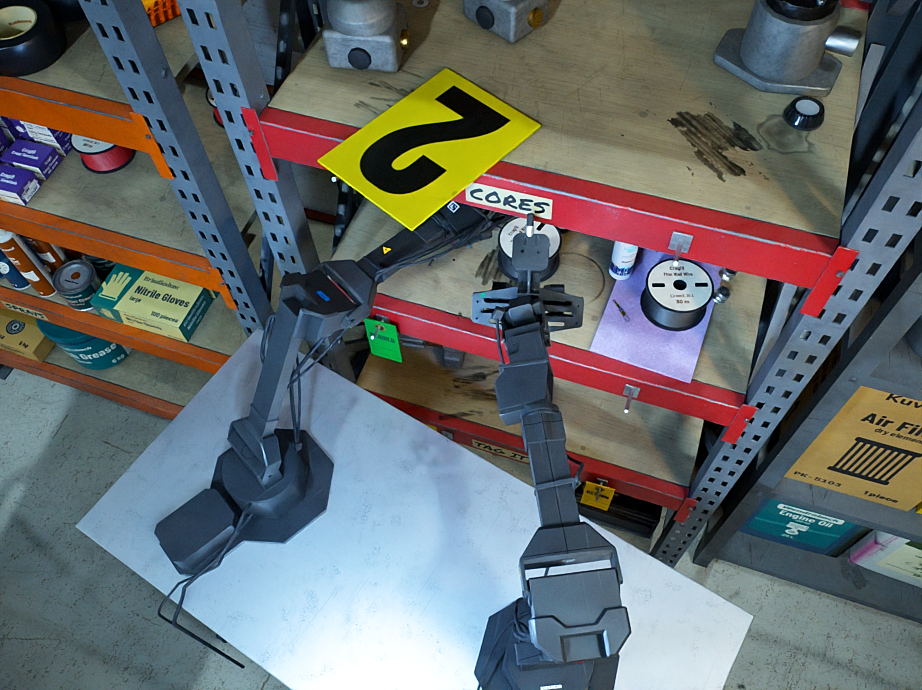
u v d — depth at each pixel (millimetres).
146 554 1264
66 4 1214
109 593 2094
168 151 1145
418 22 1117
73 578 2118
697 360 1247
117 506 1309
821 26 939
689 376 1226
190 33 926
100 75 1168
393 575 1234
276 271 1922
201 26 911
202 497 1256
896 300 1044
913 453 1395
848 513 1578
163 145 1137
